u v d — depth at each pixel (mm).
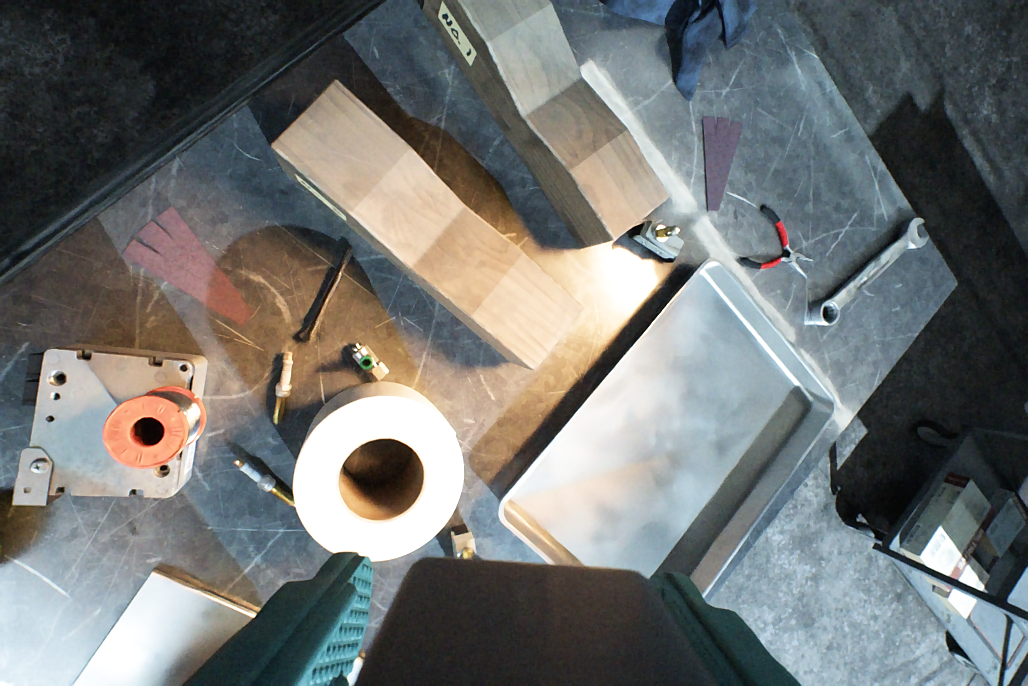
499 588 58
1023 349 2212
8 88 1155
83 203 565
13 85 1158
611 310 662
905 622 2035
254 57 1302
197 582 527
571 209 596
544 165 581
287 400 549
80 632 498
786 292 746
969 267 2100
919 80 1994
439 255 524
